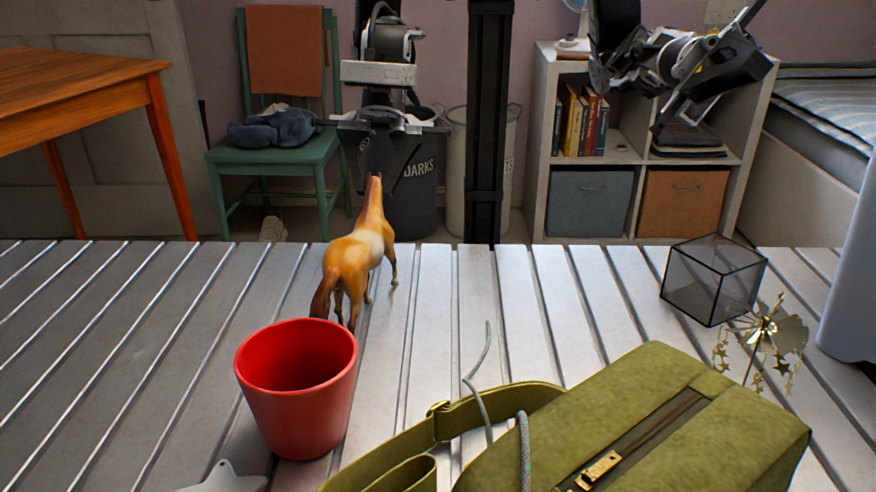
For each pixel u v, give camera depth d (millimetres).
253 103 2529
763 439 322
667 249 869
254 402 496
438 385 622
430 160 2309
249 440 560
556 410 341
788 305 744
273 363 568
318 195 2101
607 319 721
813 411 587
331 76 2464
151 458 544
